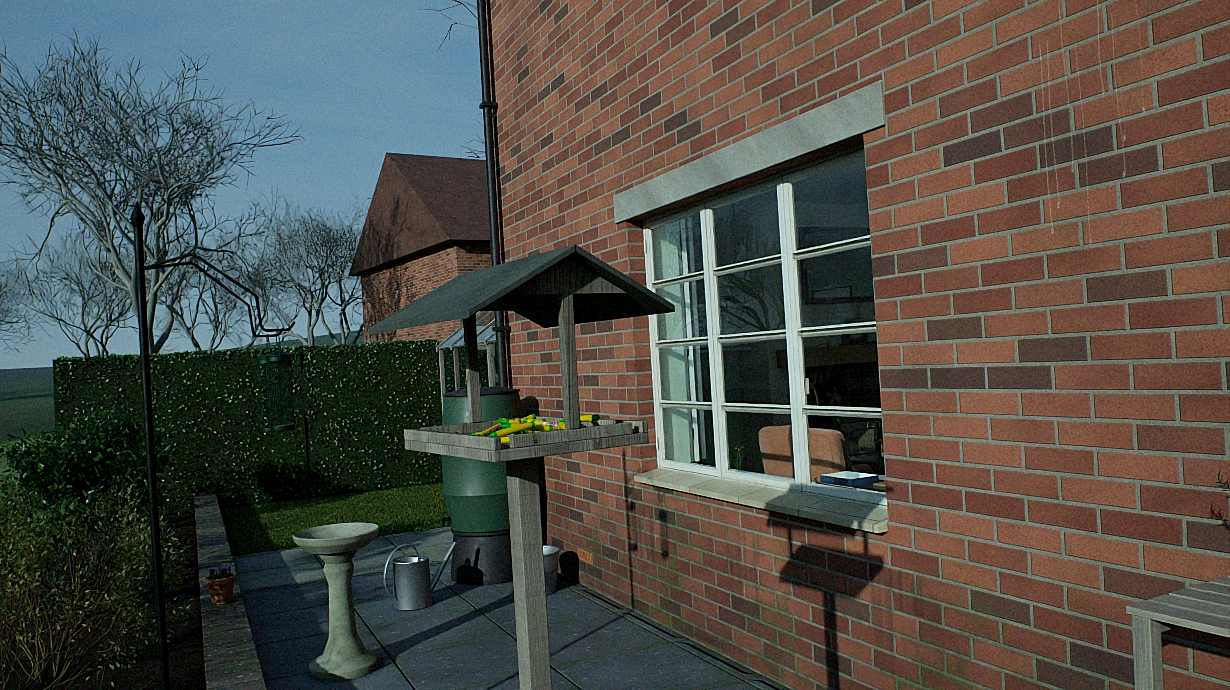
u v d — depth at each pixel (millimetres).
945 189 2693
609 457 4953
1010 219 2486
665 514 4401
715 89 3804
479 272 1826
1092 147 2246
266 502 9664
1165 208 2084
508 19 6054
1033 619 2480
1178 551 2096
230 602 4727
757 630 3726
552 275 1563
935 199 2731
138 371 9229
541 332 5790
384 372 10311
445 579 5722
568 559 5573
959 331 2673
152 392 9224
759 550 3684
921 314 2809
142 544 4266
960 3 2600
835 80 3114
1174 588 2108
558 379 5568
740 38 3617
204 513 7980
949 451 2732
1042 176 2384
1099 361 2261
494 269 1754
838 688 3266
